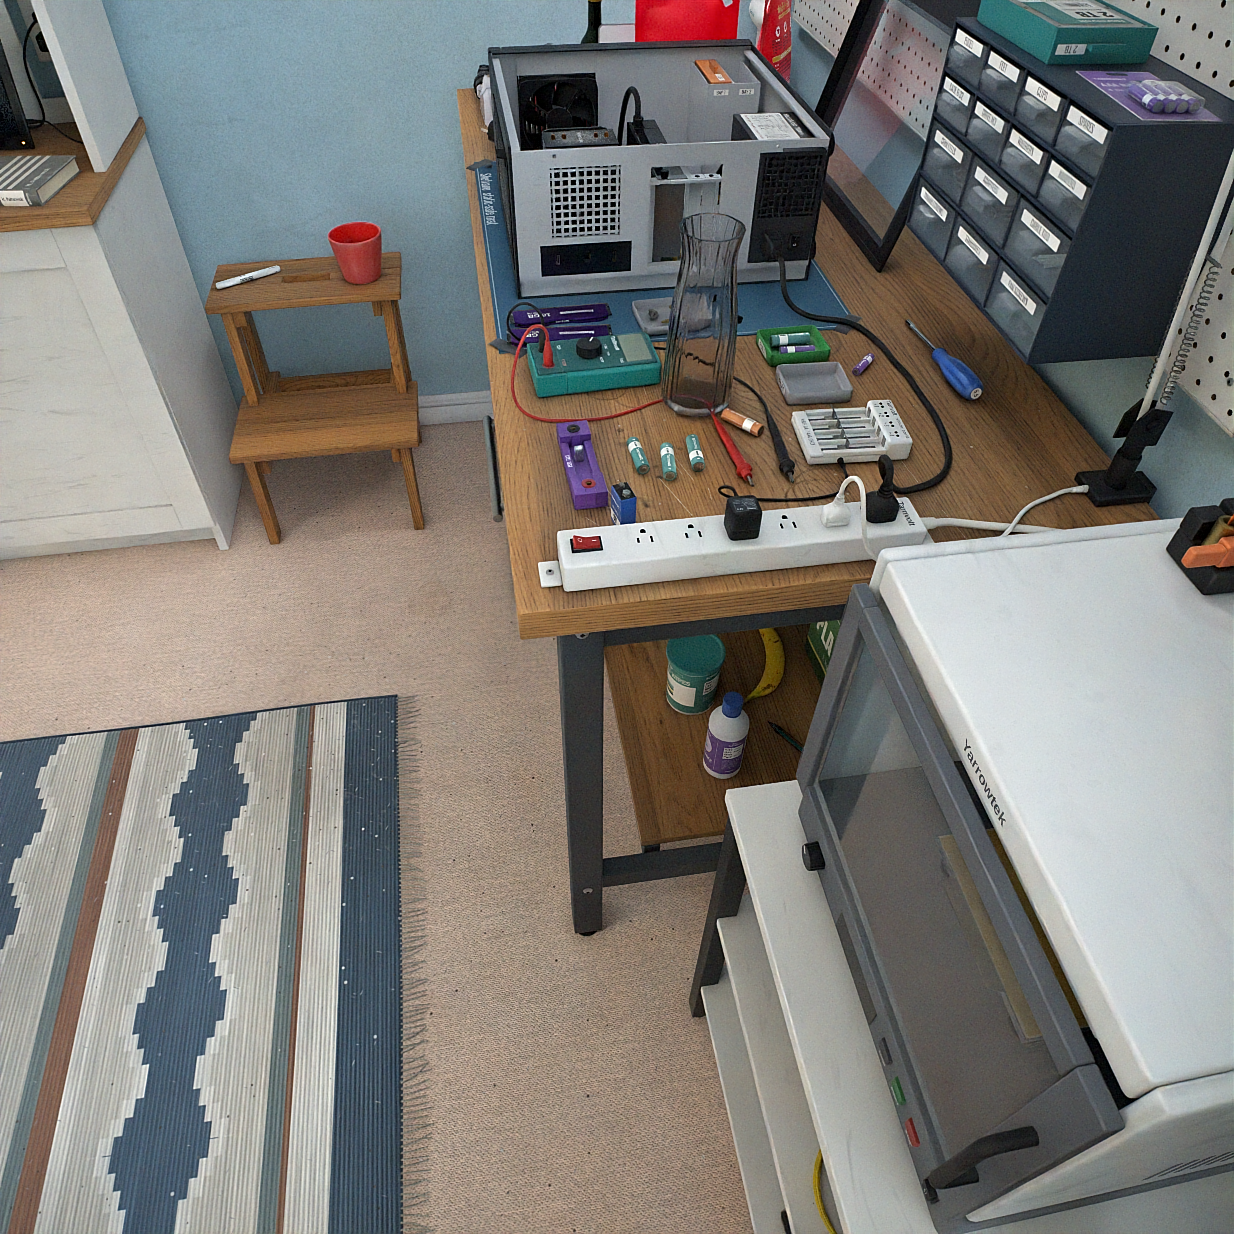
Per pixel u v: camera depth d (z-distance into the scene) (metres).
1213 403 0.836
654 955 1.430
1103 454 0.988
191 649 1.848
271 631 1.885
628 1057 1.325
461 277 2.112
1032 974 0.457
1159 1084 0.394
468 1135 1.251
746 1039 0.998
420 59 1.762
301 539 2.077
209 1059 1.307
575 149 1.067
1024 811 0.484
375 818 1.585
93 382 1.687
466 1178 1.215
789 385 1.066
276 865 1.520
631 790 1.390
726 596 0.843
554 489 0.934
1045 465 0.973
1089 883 0.456
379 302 1.892
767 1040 0.994
